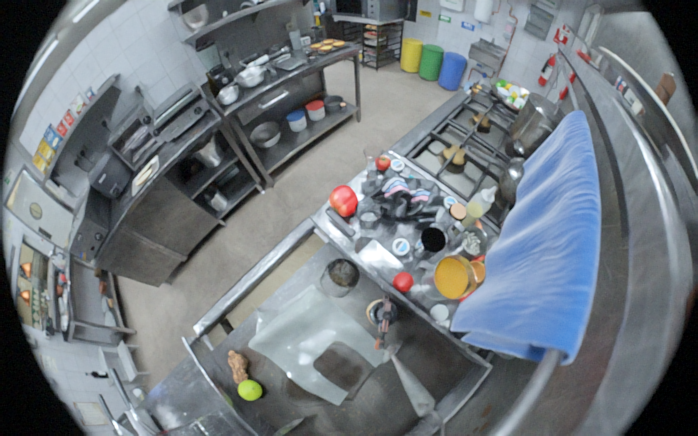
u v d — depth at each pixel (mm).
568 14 581
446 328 483
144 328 1068
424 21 2087
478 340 158
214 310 503
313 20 1393
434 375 407
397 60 2856
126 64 505
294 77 1160
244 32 1071
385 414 358
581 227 84
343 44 1328
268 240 1532
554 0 587
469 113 999
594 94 102
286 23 1239
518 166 583
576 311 54
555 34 924
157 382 801
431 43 2328
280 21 1202
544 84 1468
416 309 433
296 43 1466
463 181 774
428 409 104
